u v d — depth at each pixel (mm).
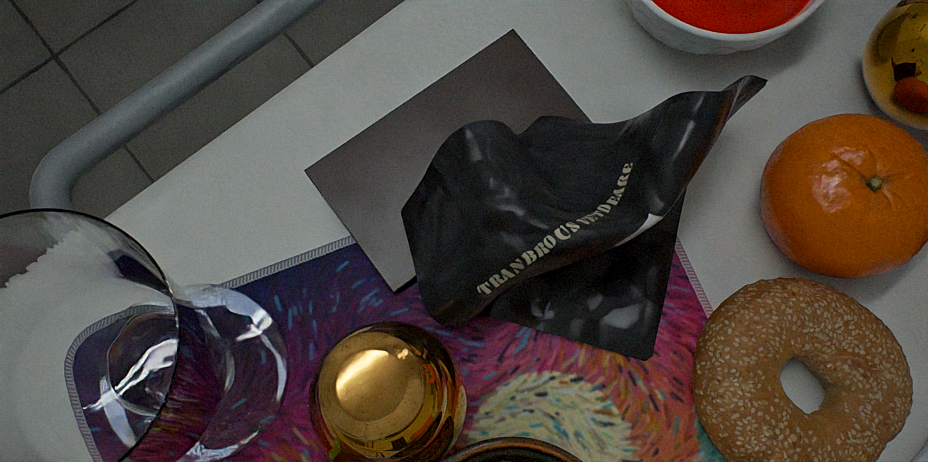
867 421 348
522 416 368
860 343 352
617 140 364
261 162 397
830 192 343
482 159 334
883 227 340
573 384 372
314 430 330
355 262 384
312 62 1344
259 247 387
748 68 410
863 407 350
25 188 1291
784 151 361
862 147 345
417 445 290
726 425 346
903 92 369
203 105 1325
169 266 384
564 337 373
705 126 323
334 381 248
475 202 334
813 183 346
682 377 373
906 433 369
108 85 1332
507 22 415
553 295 374
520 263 330
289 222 390
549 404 370
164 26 1357
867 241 342
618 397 371
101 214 1282
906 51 364
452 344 376
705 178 396
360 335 253
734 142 401
